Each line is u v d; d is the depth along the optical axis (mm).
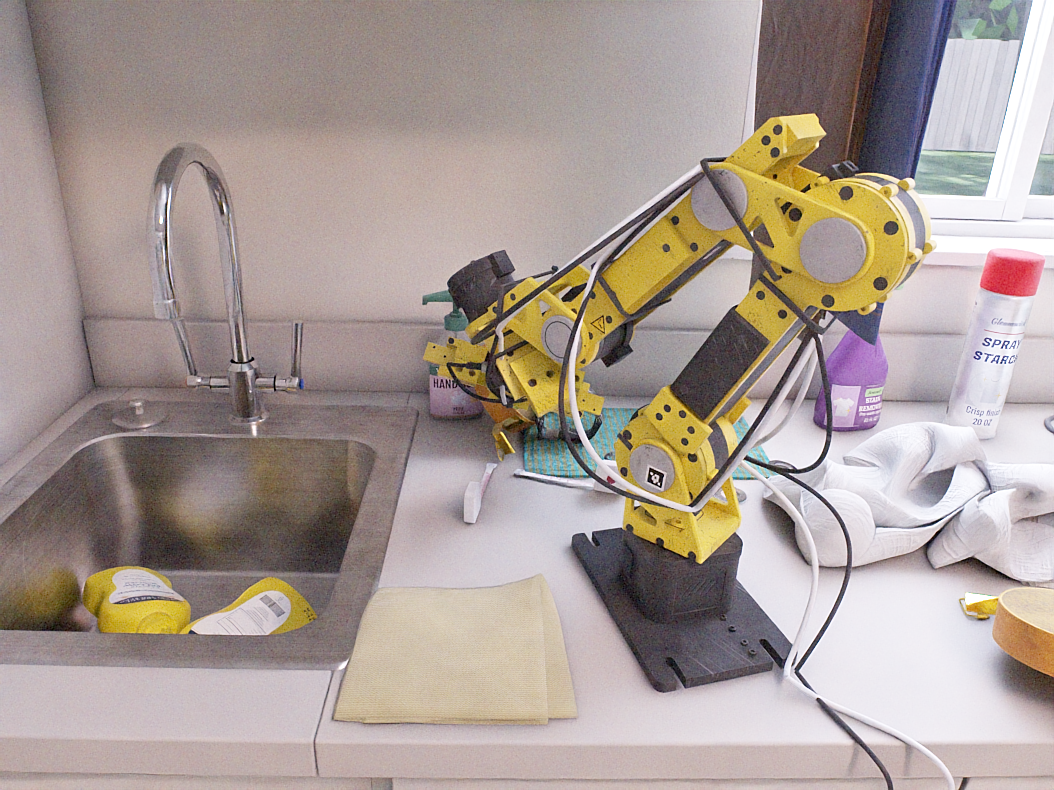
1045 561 745
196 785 620
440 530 805
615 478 570
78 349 1070
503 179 1026
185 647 635
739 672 622
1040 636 585
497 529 810
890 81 641
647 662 624
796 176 566
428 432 1009
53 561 880
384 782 622
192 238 1049
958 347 1109
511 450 943
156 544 1032
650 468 635
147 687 597
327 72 970
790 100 711
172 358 1095
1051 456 993
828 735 573
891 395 1137
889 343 1105
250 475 1000
